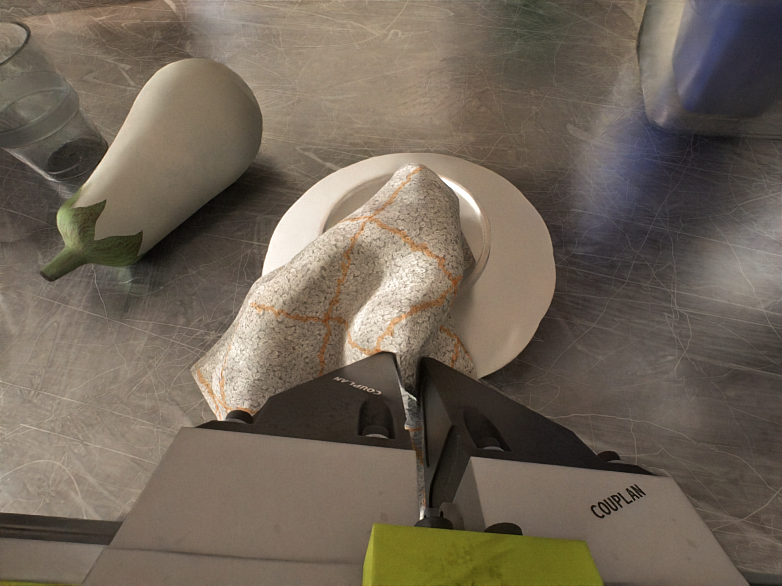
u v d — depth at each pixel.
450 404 0.099
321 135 0.316
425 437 0.114
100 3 0.469
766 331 0.208
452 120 0.312
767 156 0.266
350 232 0.145
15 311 0.255
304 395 0.090
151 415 0.213
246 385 0.152
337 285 0.147
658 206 0.253
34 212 0.300
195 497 0.057
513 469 0.071
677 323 0.214
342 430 0.077
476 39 0.365
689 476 0.178
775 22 0.216
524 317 0.171
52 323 0.248
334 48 0.378
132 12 0.451
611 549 0.061
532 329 0.170
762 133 0.277
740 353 0.203
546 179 0.273
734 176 0.260
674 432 0.187
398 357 0.125
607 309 0.221
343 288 0.149
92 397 0.221
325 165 0.298
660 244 0.239
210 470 0.061
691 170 0.266
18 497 0.198
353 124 0.319
